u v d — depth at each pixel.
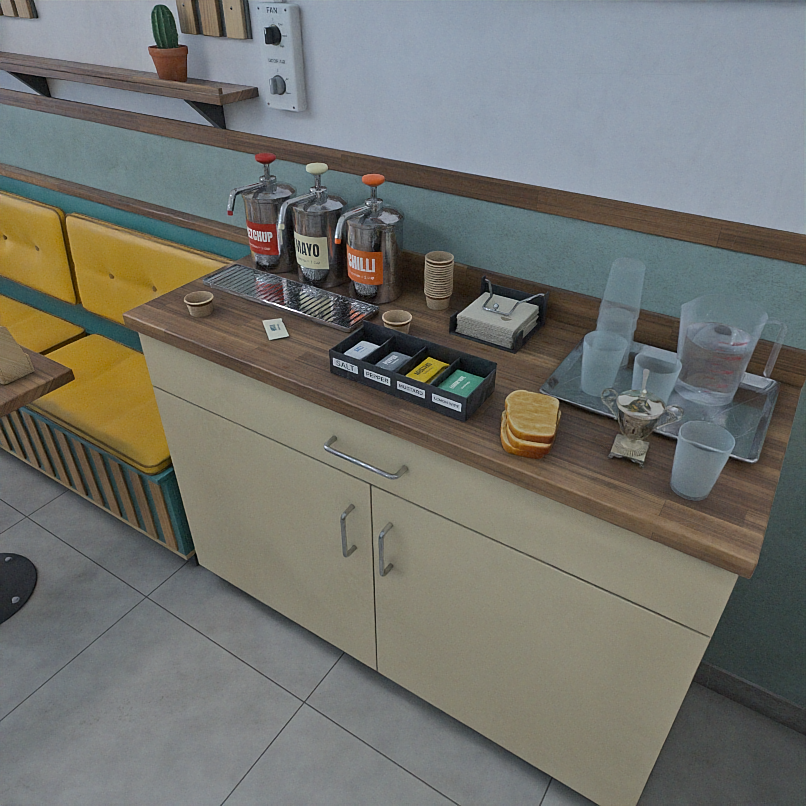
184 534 1.885
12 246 2.334
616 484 0.976
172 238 1.938
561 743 1.333
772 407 1.110
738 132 1.064
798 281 1.122
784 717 1.601
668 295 1.257
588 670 1.175
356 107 1.430
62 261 2.186
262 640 1.802
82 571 1.995
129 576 1.981
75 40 1.812
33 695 1.667
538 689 1.286
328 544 1.450
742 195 1.105
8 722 1.609
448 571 1.259
